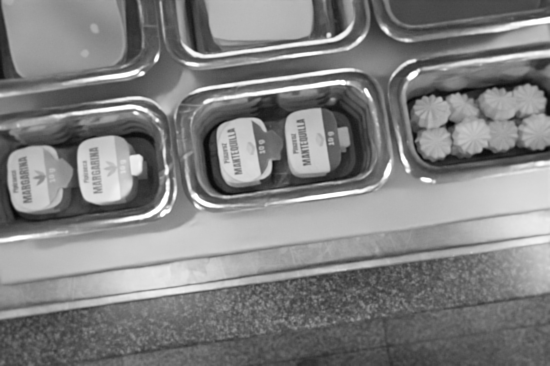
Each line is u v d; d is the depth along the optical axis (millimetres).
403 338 1441
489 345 1439
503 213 580
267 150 542
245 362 1433
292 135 546
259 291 599
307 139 545
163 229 577
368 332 1442
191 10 601
